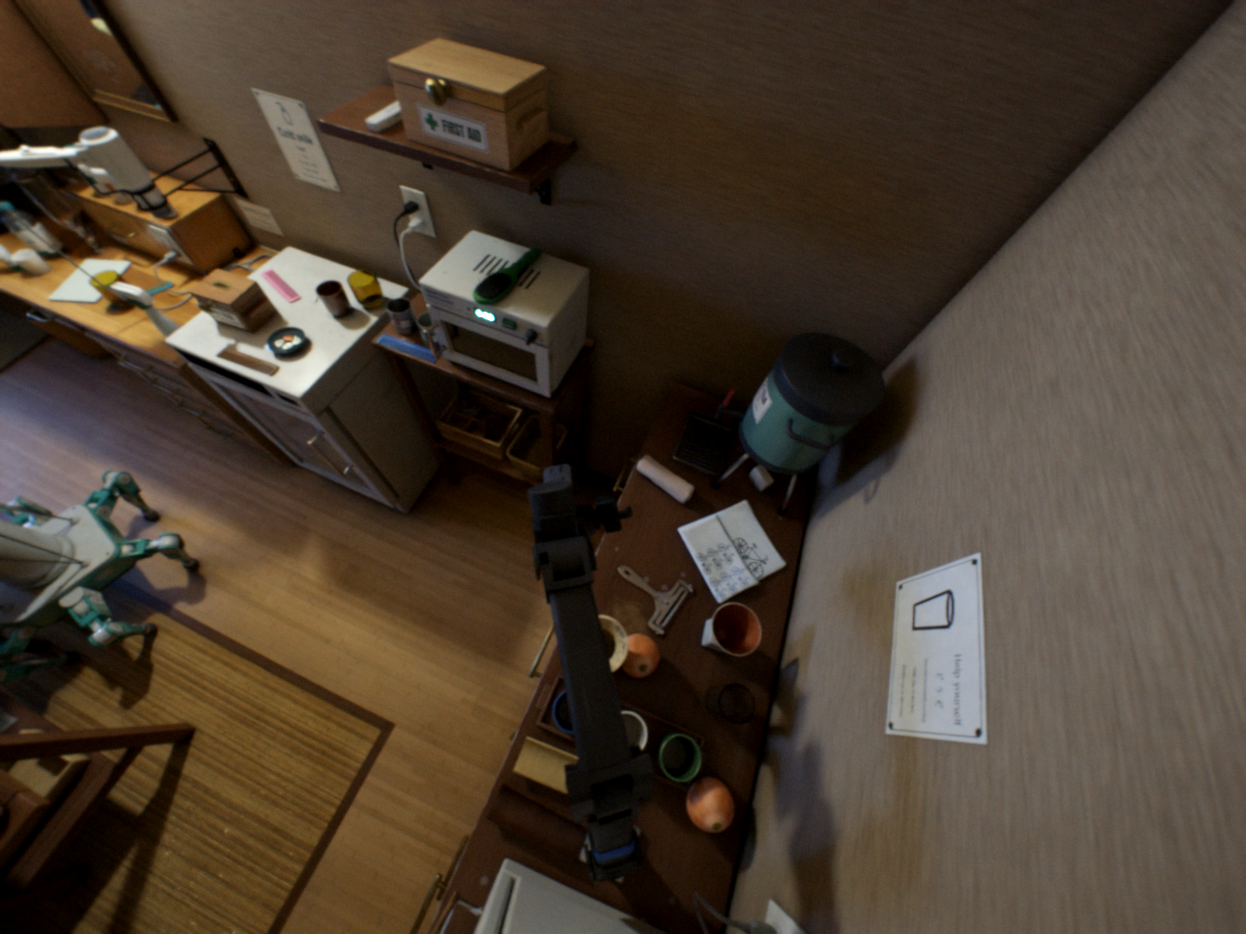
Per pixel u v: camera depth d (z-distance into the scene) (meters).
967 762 0.402
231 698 1.413
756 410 0.887
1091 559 0.365
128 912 1.126
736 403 1.224
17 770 1.100
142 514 1.678
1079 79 0.501
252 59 0.883
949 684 0.459
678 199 0.819
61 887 1.084
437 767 1.388
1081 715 0.324
